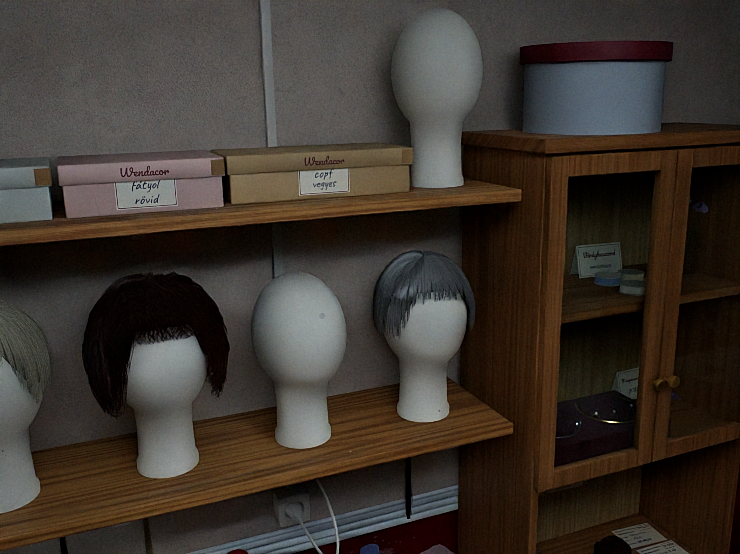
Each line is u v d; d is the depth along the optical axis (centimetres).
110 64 116.4
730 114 171.3
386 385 150.3
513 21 143.3
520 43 145.0
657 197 128.5
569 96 124.9
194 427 132.8
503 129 147.8
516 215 128.3
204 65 122.1
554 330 125.5
